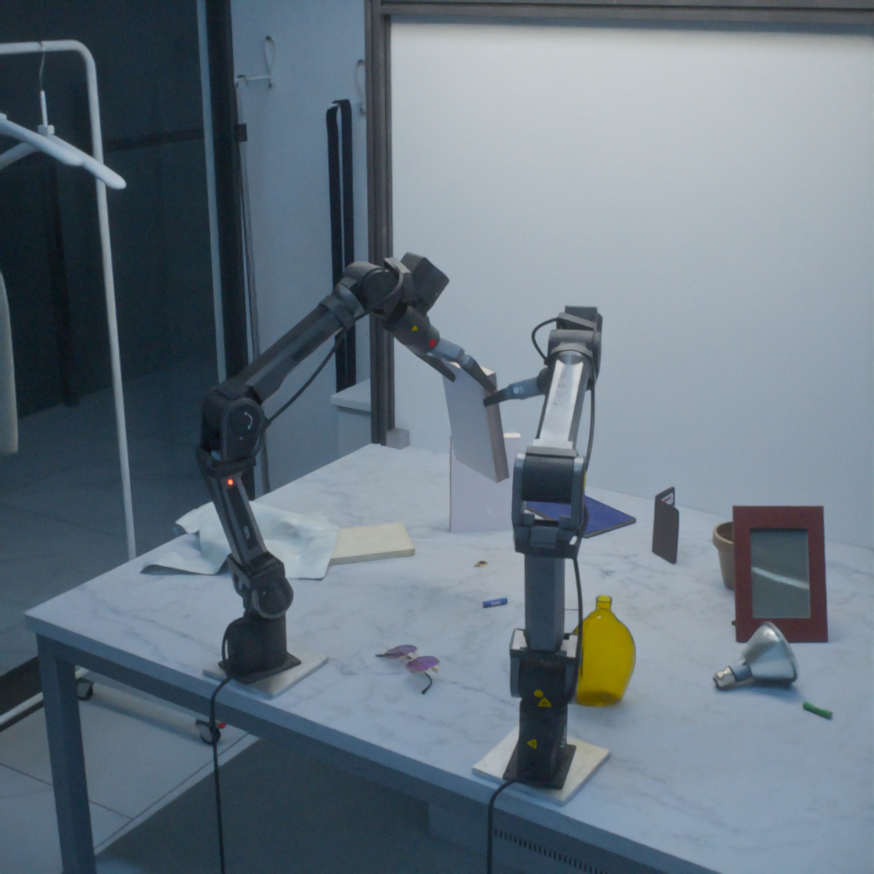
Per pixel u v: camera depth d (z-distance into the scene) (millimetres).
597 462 2674
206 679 1959
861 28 2159
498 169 2607
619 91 2421
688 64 2335
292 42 3412
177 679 1990
